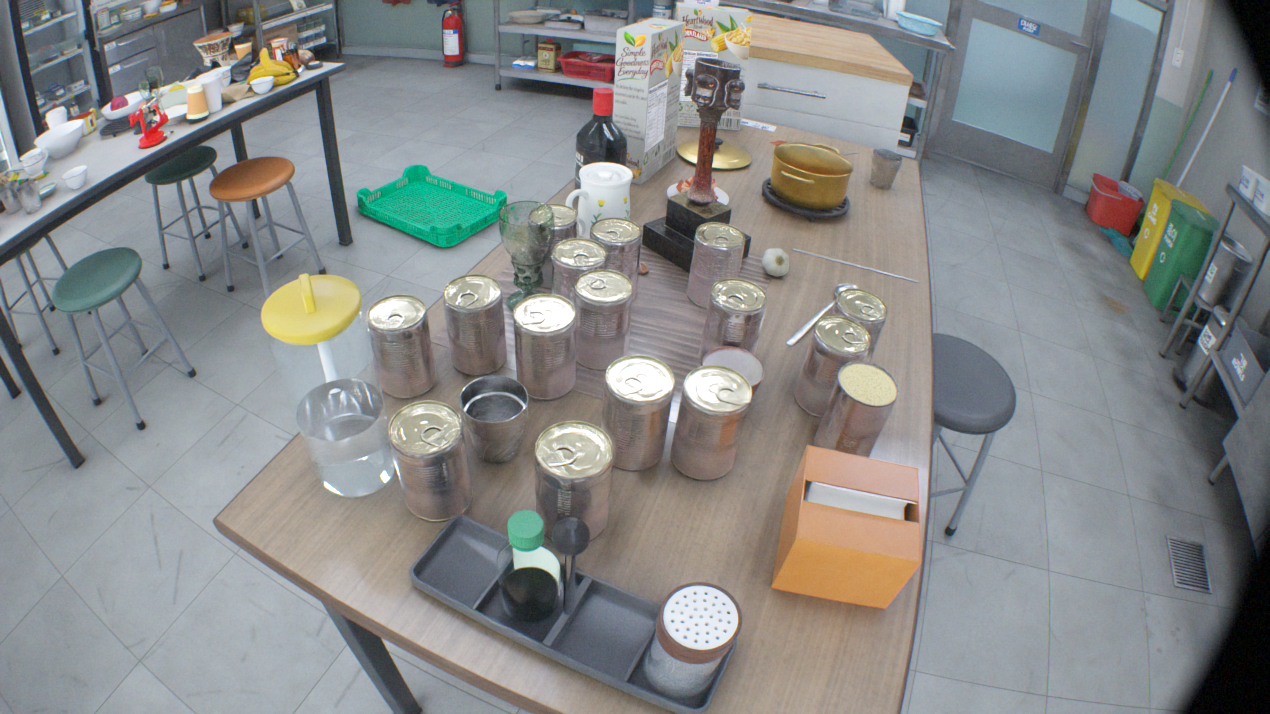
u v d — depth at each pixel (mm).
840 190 1187
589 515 610
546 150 3394
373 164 3260
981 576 1339
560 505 597
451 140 3515
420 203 2860
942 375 1274
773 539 637
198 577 1327
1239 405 1335
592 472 580
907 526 537
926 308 981
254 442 1706
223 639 1203
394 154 3364
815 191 1180
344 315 553
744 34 1446
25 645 1046
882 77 1711
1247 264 1664
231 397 1848
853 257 1104
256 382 1909
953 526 1438
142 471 1574
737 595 584
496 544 626
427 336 779
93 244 2648
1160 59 2537
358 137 3593
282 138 3645
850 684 493
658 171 1367
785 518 635
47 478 1495
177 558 1361
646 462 711
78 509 1427
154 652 1137
